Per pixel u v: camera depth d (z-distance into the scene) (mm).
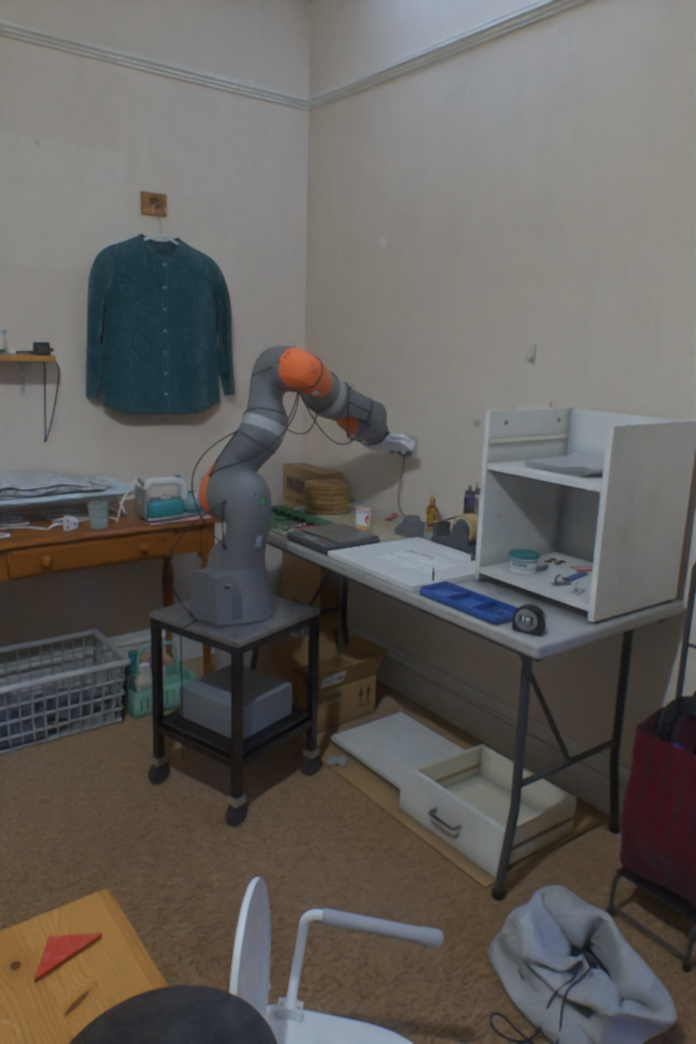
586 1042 1559
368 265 3042
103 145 2802
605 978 1649
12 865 2073
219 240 3129
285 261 3322
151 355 2966
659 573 2007
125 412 2921
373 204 2980
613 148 2147
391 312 2961
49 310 2800
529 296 2427
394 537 2642
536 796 2349
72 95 2712
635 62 2072
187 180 3005
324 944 1833
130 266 2849
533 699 2590
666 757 1822
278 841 2195
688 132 1977
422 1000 1690
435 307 2767
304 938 1488
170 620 2287
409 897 1993
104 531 2596
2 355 2580
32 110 2649
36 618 2988
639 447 1847
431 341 2801
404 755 2591
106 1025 1085
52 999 1128
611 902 1947
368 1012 1656
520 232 2430
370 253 3025
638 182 2097
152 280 2911
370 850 2169
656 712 1978
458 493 2772
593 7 2155
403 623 3102
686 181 1993
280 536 2624
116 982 1159
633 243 2126
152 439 3123
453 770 2441
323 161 3206
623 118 2114
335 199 3168
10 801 2349
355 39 2966
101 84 2760
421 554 2393
